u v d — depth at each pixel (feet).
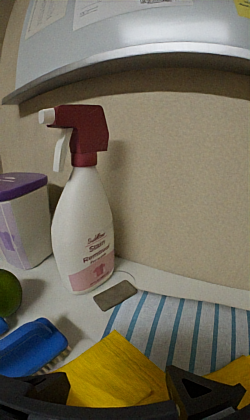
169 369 0.232
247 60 0.297
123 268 1.017
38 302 0.749
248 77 0.411
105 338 0.591
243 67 0.358
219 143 0.612
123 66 0.585
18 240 0.836
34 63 0.787
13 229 0.796
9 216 0.757
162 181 0.810
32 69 0.815
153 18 0.416
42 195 0.922
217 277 0.855
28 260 0.922
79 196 0.650
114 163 0.892
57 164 0.583
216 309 0.682
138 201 0.916
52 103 0.909
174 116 0.656
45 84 0.733
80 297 0.807
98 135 0.645
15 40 0.782
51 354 0.429
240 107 0.498
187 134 0.664
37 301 0.754
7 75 0.982
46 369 0.420
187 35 0.411
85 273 0.753
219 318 0.630
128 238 1.048
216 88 0.512
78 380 0.405
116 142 0.837
